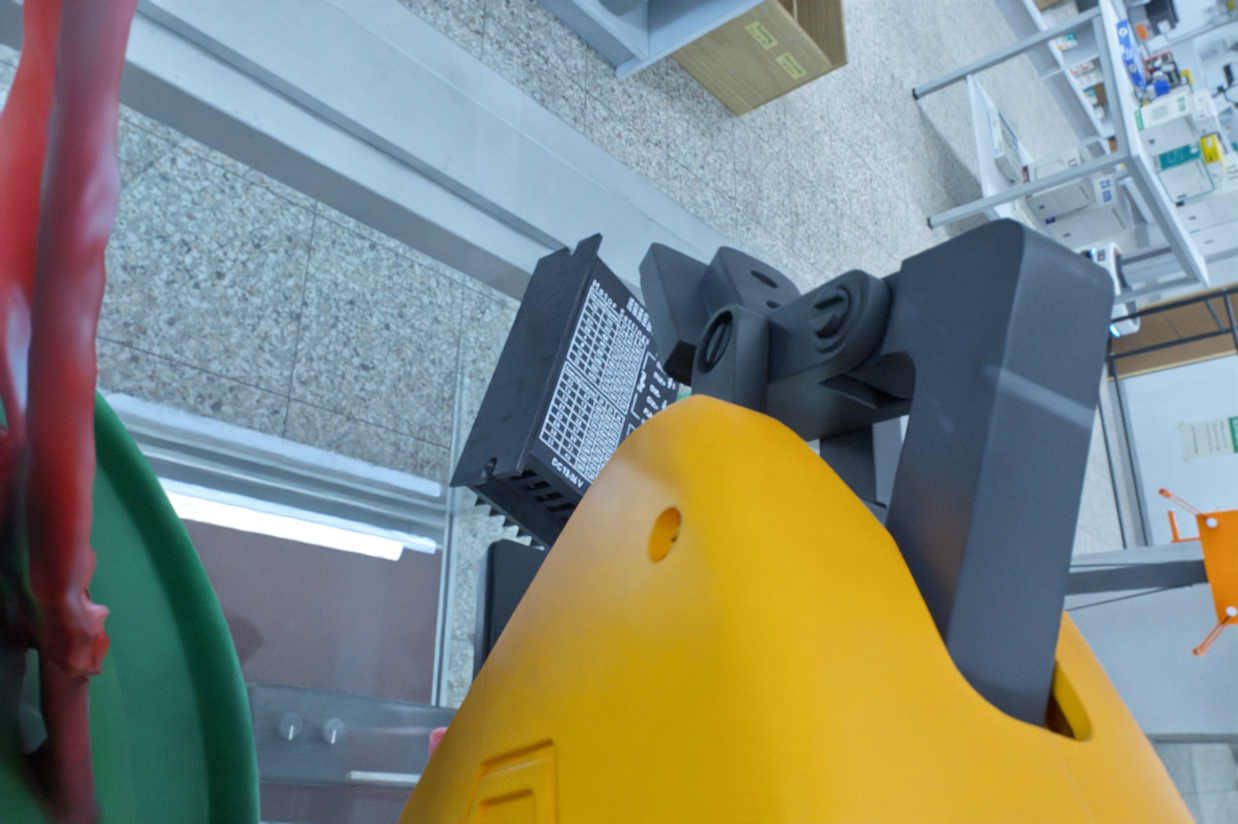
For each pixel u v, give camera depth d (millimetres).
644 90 2267
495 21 1881
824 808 60
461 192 330
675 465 93
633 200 405
